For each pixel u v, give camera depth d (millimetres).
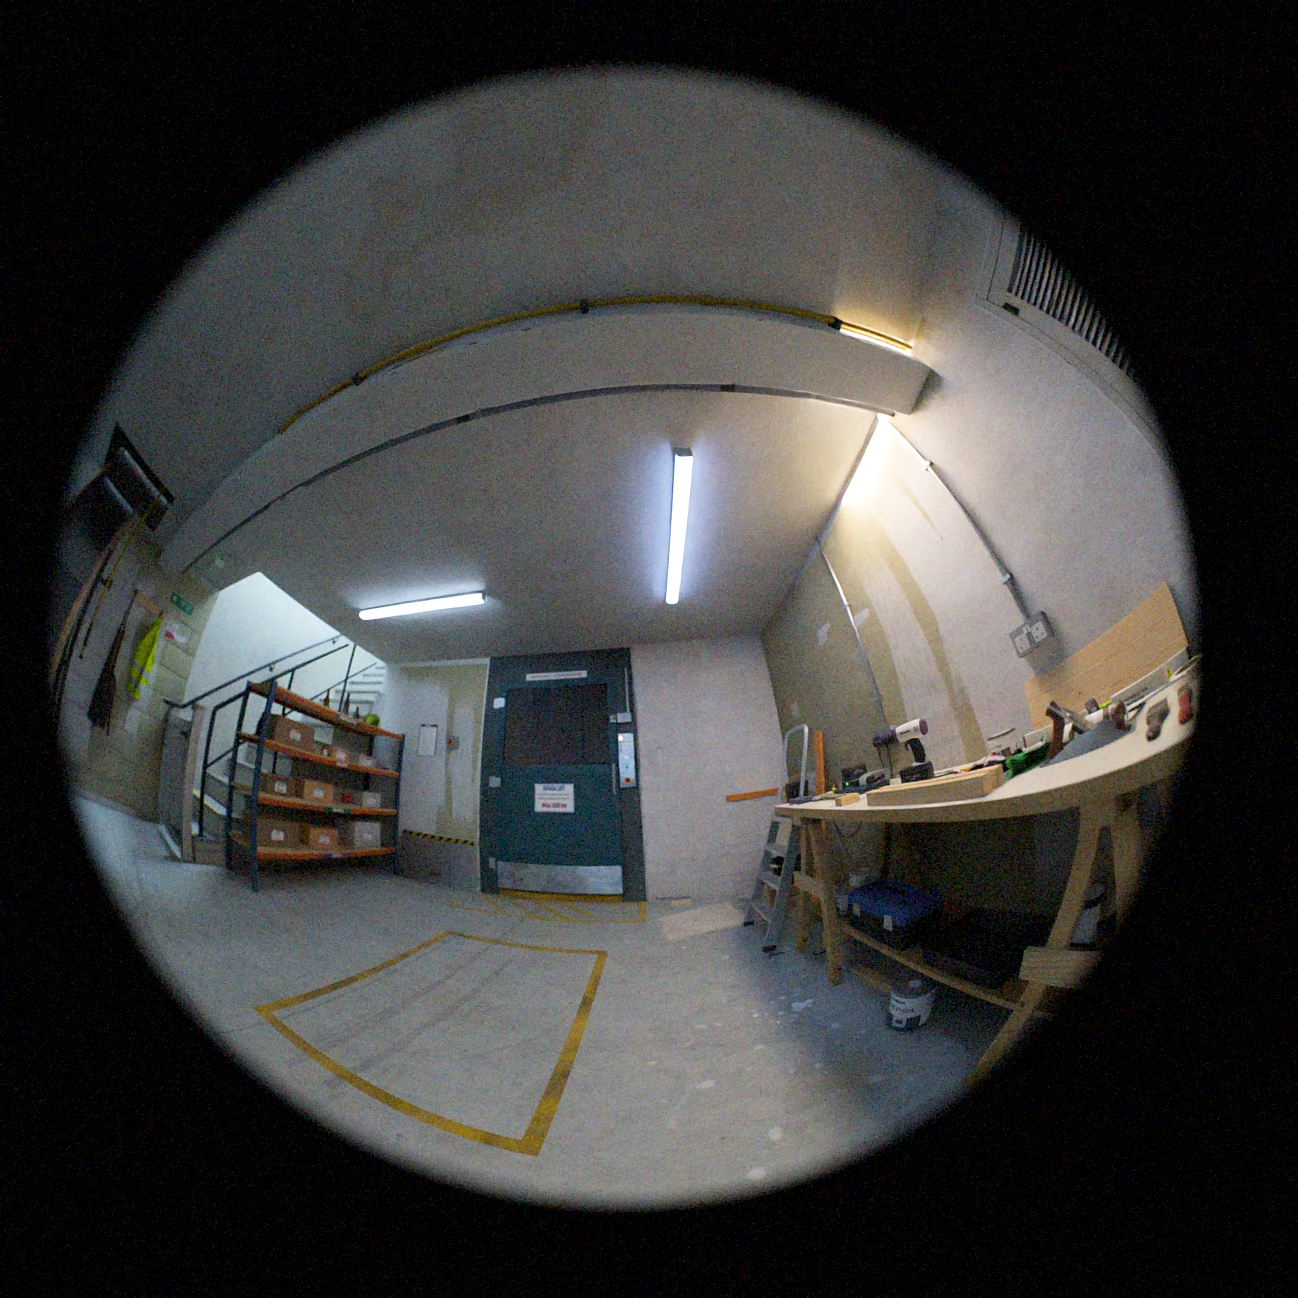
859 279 515
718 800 2415
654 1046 512
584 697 4471
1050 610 420
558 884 2194
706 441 1284
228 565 1418
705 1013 670
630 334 729
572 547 1888
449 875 2202
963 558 774
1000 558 602
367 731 2621
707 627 2886
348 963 648
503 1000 746
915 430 843
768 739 2603
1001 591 617
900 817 545
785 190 283
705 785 2482
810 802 1209
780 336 694
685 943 1317
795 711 2374
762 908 1326
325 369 690
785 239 462
